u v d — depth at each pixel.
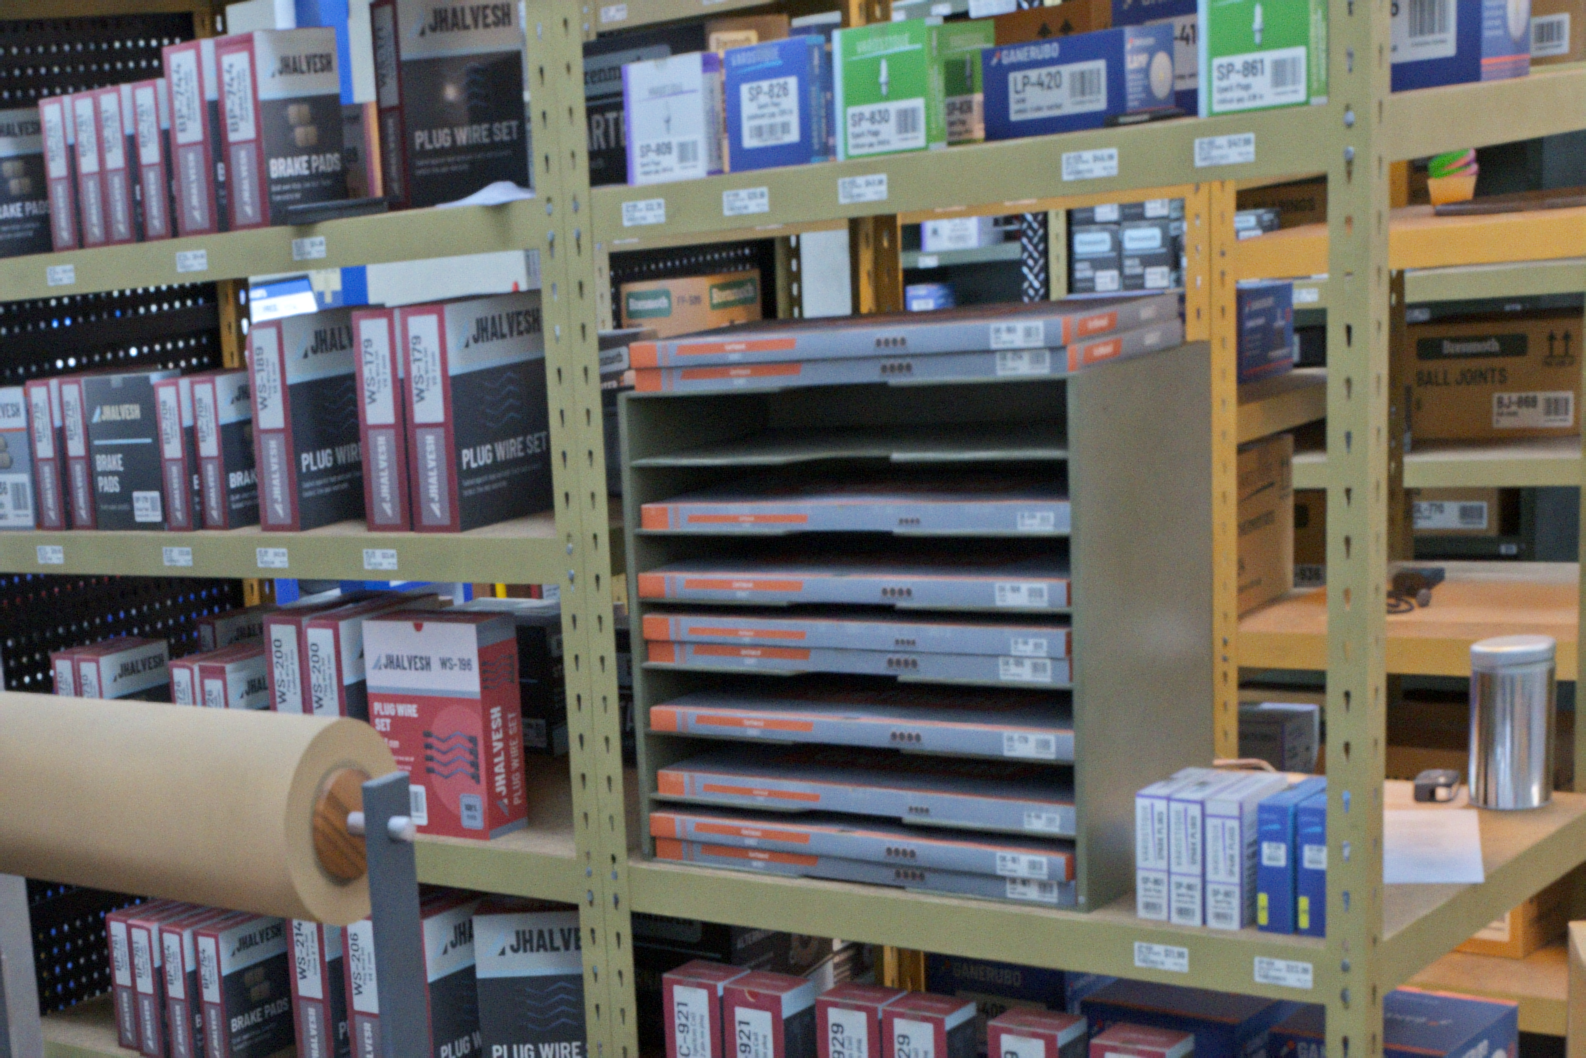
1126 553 2.579
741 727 2.853
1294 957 2.432
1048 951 2.620
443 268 9.037
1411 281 5.308
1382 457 2.302
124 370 3.599
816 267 7.956
